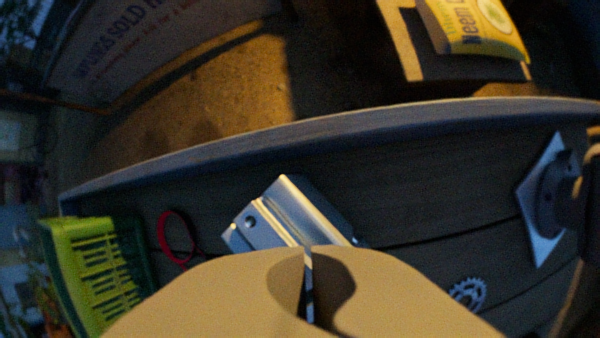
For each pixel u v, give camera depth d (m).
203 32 1.071
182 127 1.197
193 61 1.193
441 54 0.417
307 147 0.159
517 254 0.151
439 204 0.185
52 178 2.379
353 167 0.208
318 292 0.075
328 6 0.973
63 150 2.043
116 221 0.225
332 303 0.064
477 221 0.172
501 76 0.366
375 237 0.201
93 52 0.776
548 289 0.120
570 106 0.073
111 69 1.043
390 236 0.197
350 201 0.208
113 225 0.218
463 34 0.330
